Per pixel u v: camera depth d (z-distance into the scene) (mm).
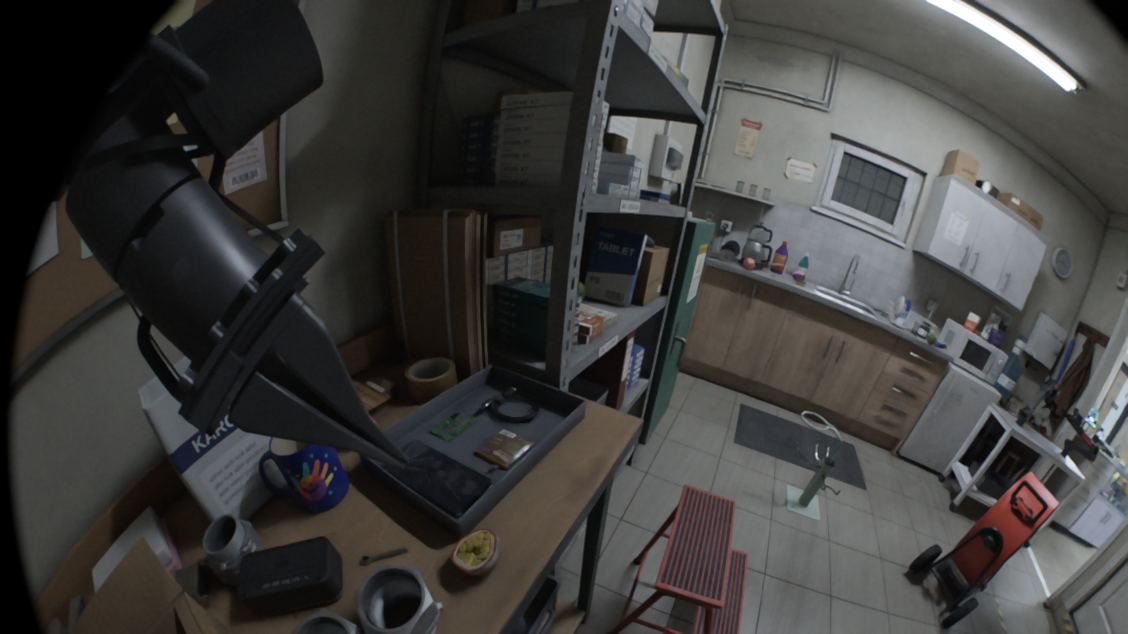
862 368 2135
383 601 270
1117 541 783
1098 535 1582
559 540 400
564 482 475
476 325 589
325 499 338
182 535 220
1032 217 1212
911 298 2153
